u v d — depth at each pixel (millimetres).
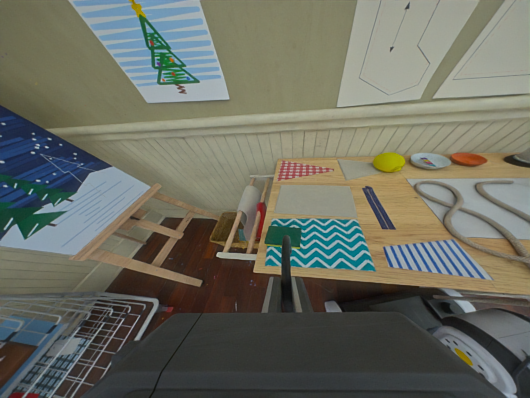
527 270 261
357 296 809
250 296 854
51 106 511
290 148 589
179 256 1075
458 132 479
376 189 439
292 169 554
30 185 410
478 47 314
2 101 509
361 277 276
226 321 55
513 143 497
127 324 811
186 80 410
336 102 429
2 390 411
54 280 766
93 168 530
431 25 293
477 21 285
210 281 932
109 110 507
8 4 313
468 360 302
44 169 435
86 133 575
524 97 371
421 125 468
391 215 369
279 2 284
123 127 539
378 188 441
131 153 686
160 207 1233
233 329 51
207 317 57
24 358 404
